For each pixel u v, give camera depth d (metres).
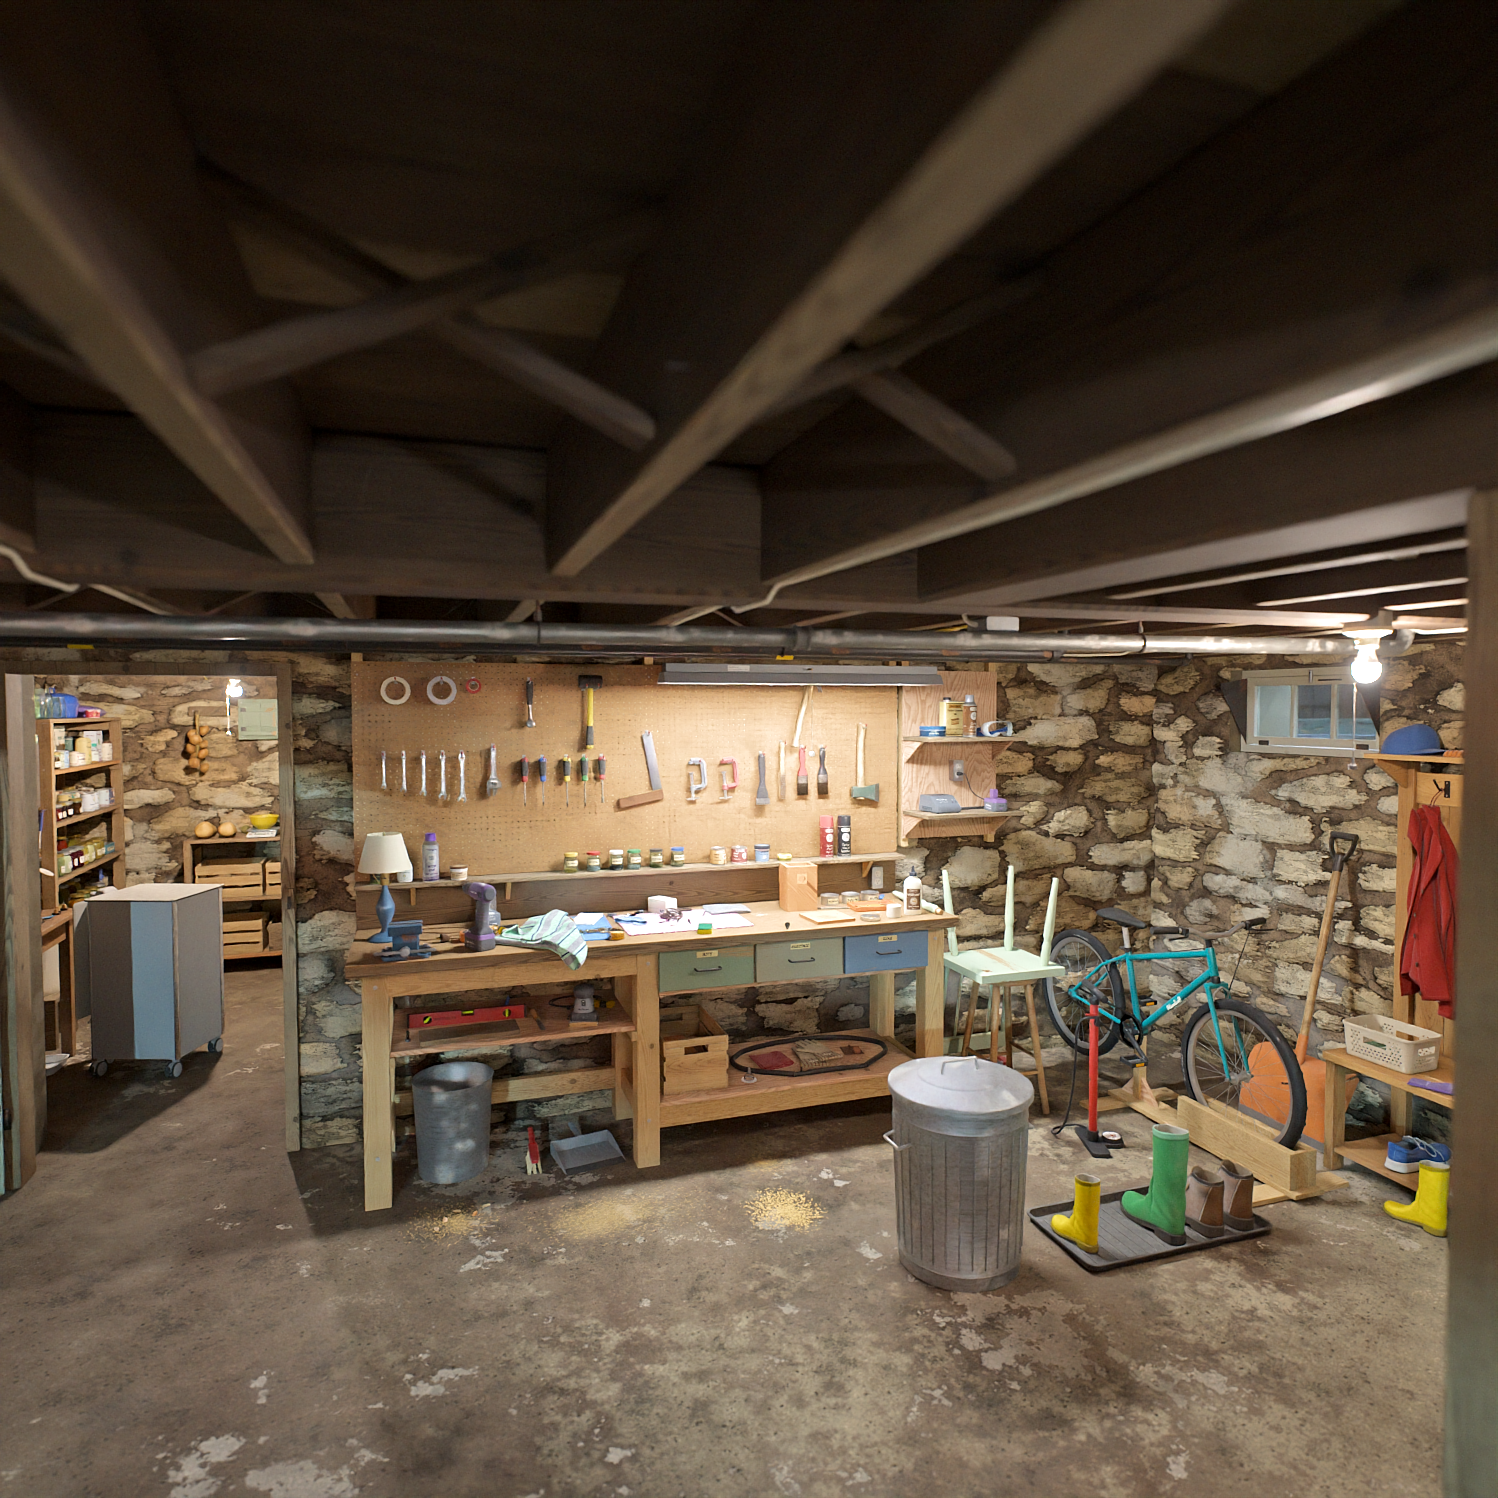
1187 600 2.297
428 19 0.688
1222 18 0.688
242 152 0.854
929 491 1.299
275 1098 4.499
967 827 4.872
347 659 3.967
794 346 0.663
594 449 1.314
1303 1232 3.345
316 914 3.983
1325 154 0.727
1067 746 5.126
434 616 4.184
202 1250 3.244
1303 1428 2.440
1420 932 3.637
